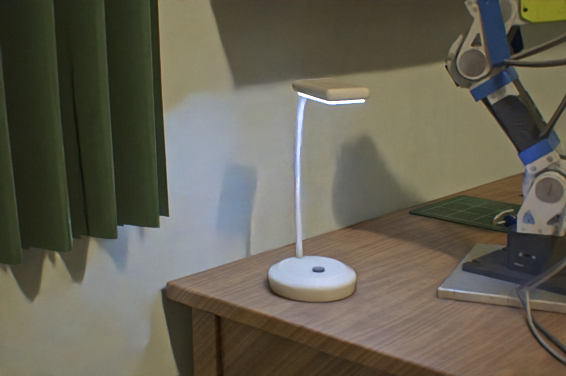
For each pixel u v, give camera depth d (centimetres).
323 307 126.3
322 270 130.9
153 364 139.8
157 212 122.7
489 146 198.1
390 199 175.9
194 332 138.7
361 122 166.1
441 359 109.4
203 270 144.1
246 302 128.4
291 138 153.7
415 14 172.5
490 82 128.8
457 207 176.2
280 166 152.9
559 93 216.4
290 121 152.9
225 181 144.6
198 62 136.9
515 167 207.2
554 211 128.5
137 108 120.0
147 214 123.0
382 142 171.4
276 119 150.5
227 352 135.7
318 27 154.3
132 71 119.0
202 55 137.3
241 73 143.4
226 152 143.8
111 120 121.7
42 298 124.0
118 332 134.1
